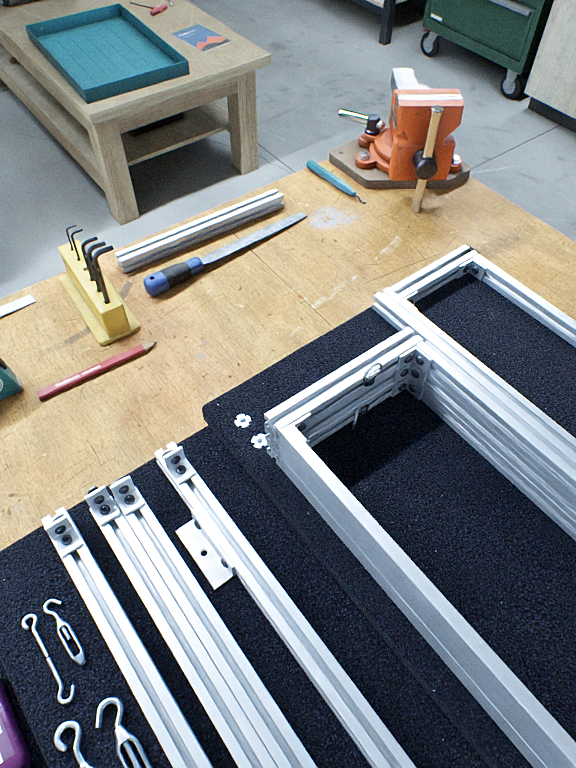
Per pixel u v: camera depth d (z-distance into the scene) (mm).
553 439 573
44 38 2342
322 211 1029
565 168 2680
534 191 2573
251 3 3797
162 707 506
